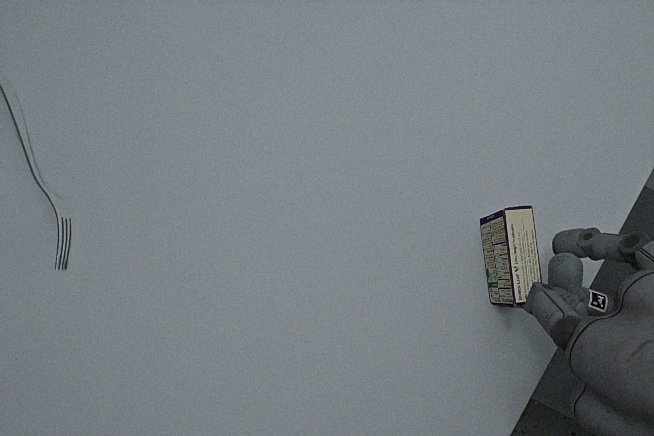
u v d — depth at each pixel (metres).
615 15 0.598
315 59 0.591
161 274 0.563
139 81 0.588
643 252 0.417
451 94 0.587
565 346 0.361
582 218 0.571
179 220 0.570
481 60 0.591
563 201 0.573
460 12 0.598
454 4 0.599
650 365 0.320
